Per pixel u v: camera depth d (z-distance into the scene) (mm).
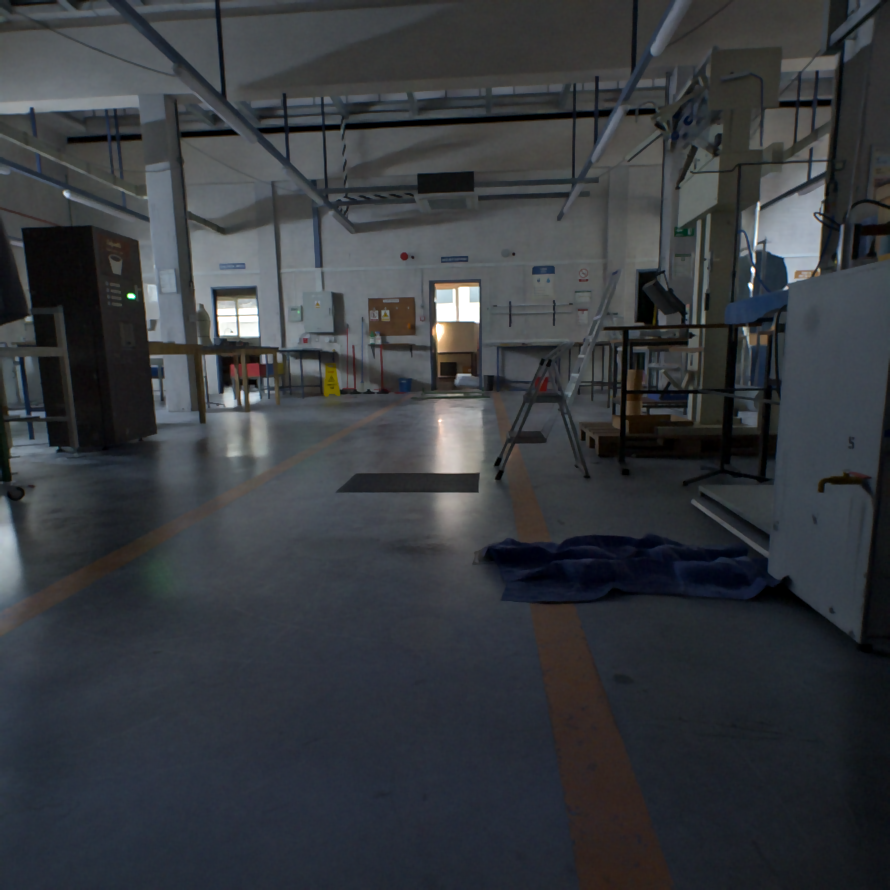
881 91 3317
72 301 4305
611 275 6608
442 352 12129
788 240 10191
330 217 10718
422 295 10806
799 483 1536
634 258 10432
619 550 1988
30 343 5007
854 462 1306
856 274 1294
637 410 4554
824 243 3720
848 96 3490
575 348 10763
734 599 1600
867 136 3359
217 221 10886
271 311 10990
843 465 1346
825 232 3709
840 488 1358
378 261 10780
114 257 4458
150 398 4926
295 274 10934
